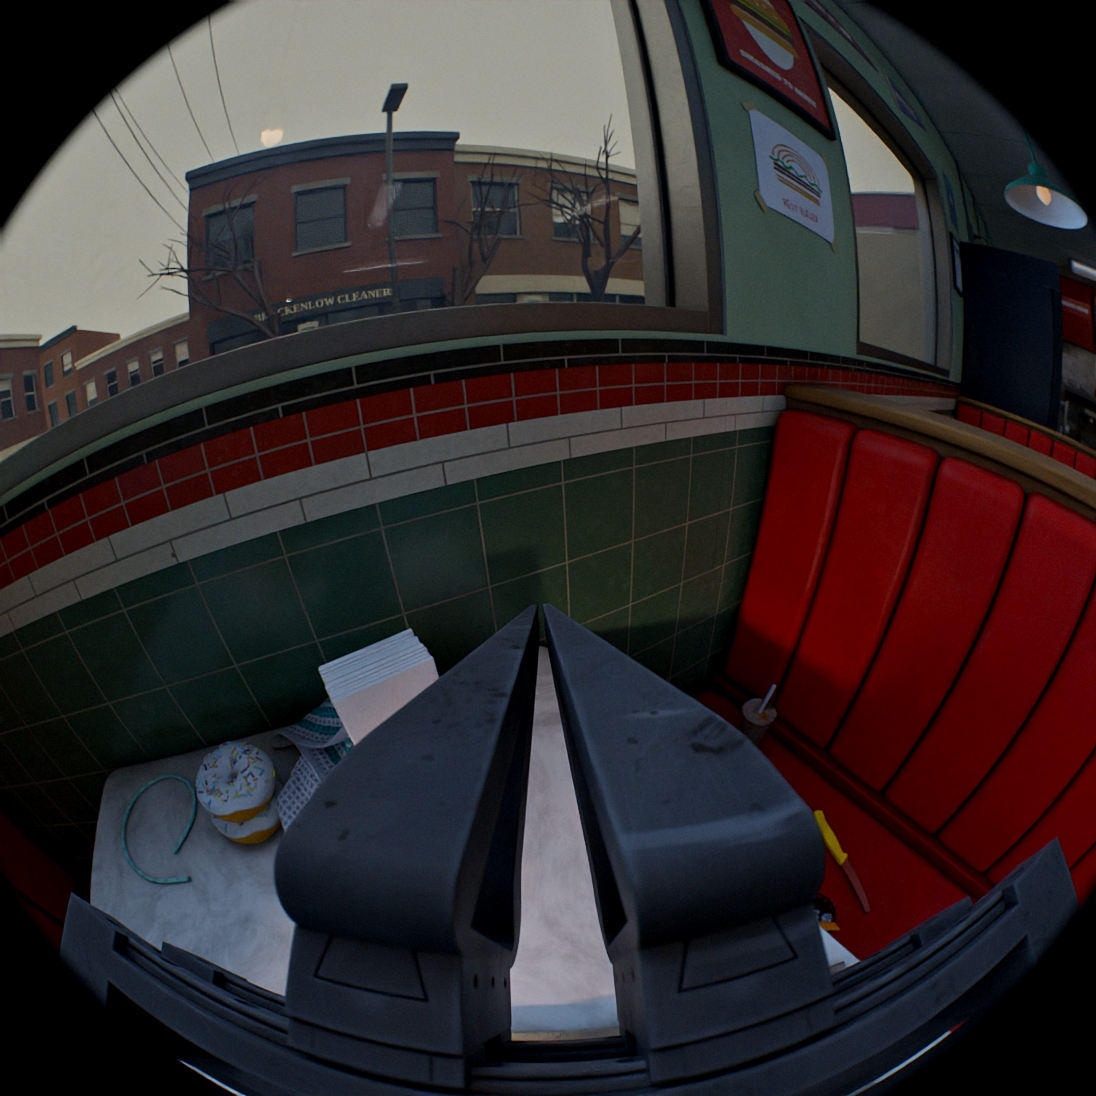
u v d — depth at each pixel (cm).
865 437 51.3
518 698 7.0
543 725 46.1
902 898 35.6
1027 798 26.0
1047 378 91.4
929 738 44.8
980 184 94.0
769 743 71.4
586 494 54.5
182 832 28.3
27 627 22.1
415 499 44.1
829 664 62.4
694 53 31.2
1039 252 116.3
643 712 5.5
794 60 34.6
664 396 54.4
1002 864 26.3
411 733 5.3
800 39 31.3
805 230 55.2
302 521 38.9
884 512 50.4
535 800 37.4
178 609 34.3
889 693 51.8
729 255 50.3
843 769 61.1
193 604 35.1
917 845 43.3
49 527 22.5
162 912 18.7
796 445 62.2
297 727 42.3
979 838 32.2
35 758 23.4
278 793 33.6
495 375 43.0
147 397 26.3
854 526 55.4
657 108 41.1
